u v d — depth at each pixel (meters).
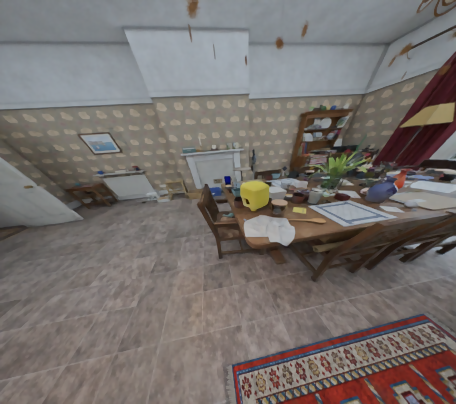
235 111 2.064
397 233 0.597
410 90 1.890
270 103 2.252
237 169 2.179
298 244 1.305
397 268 0.994
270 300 0.858
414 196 0.830
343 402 0.506
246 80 1.840
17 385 0.610
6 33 1.351
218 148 2.406
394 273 0.960
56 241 1.685
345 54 1.991
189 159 2.410
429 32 1.647
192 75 1.717
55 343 0.740
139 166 2.593
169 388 0.569
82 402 0.553
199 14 1.323
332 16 1.465
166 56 1.573
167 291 0.967
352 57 2.028
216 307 0.845
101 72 1.709
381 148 2.343
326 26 1.589
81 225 2.040
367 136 2.501
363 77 2.226
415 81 1.831
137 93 1.896
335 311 0.777
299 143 2.686
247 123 2.208
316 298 0.848
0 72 1.577
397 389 0.522
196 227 1.734
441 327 0.676
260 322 0.756
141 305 0.891
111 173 2.529
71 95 1.801
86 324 0.813
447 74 1.532
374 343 0.642
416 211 0.686
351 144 2.802
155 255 1.317
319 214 0.734
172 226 1.804
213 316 0.801
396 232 0.582
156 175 2.777
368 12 1.453
